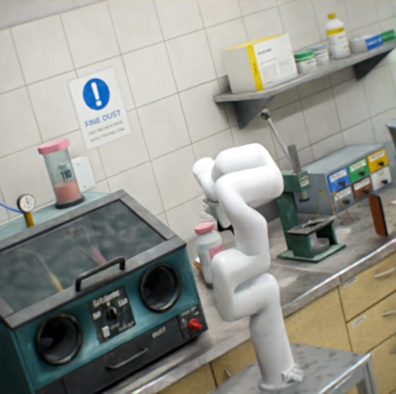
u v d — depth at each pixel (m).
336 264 2.989
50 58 3.041
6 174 2.954
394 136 3.868
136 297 2.531
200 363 2.563
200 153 3.449
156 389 2.471
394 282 3.106
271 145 3.671
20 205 2.634
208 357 2.581
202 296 3.027
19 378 2.362
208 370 2.608
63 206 2.798
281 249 3.290
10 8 2.952
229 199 2.252
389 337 3.108
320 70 3.428
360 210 3.496
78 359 2.419
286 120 3.719
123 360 2.509
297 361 2.555
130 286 2.517
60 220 2.636
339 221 3.431
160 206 3.341
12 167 2.967
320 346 2.890
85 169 3.081
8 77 2.947
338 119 3.908
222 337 2.646
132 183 3.262
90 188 3.098
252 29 3.592
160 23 3.316
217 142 3.498
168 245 2.599
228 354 2.653
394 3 4.121
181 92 3.385
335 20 3.577
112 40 3.191
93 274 2.414
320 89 3.836
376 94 4.057
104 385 2.474
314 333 2.871
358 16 3.972
